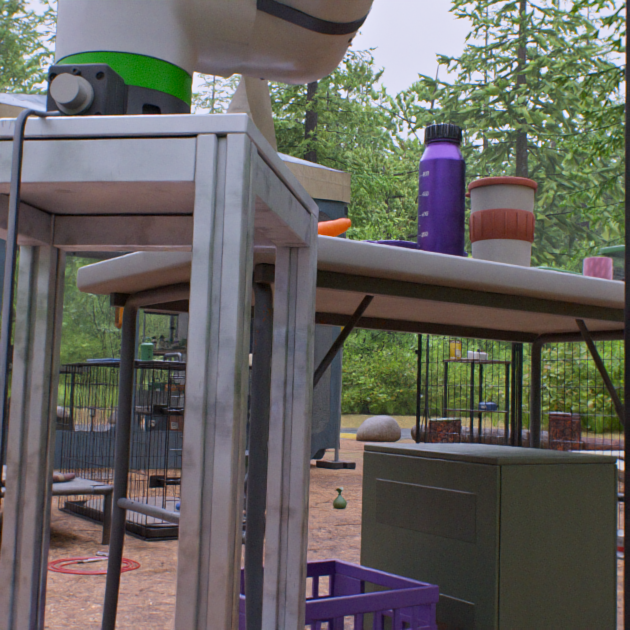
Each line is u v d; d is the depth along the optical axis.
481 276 1.385
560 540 1.706
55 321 1.073
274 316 1.004
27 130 0.742
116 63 0.850
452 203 1.420
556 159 29.243
